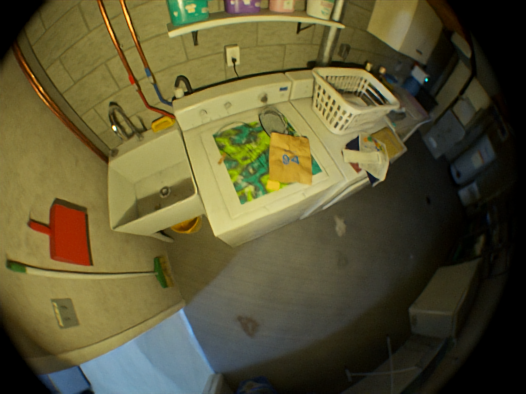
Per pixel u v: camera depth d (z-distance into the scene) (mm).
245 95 834
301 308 1320
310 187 768
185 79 758
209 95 793
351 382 848
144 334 1183
